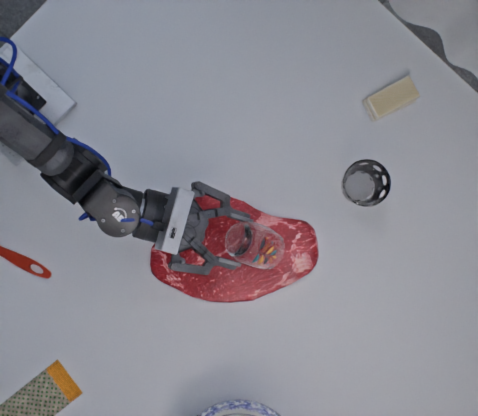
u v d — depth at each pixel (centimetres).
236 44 124.3
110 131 123.6
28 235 122.8
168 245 100.7
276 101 123.8
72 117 123.8
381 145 123.5
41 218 123.0
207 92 123.9
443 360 121.8
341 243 122.7
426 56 124.1
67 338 122.0
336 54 124.2
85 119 123.7
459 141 123.5
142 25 124.5
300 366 121.7
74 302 122.3
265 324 122.1
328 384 121.6
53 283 122.5
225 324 122.1
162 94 123.9
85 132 123.6
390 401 121.4
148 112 123.8
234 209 111.1
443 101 123.8
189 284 120.8
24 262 121.7
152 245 122.7
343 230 122.8
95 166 102.6
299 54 124.2
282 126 123.6
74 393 121.0
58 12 124.6
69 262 122.6
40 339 122.0
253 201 123.0
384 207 123.0
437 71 124.0
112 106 123.8
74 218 123.0
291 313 122.1
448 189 123.1
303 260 120.9
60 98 122.4
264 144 123.5
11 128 91.2
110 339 122.0
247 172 123.3
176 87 124.0
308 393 121.5
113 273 122.5
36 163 96.8
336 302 122.2
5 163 123.4
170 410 121.4
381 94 122.0
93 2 124.7
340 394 121.5
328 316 122.1
